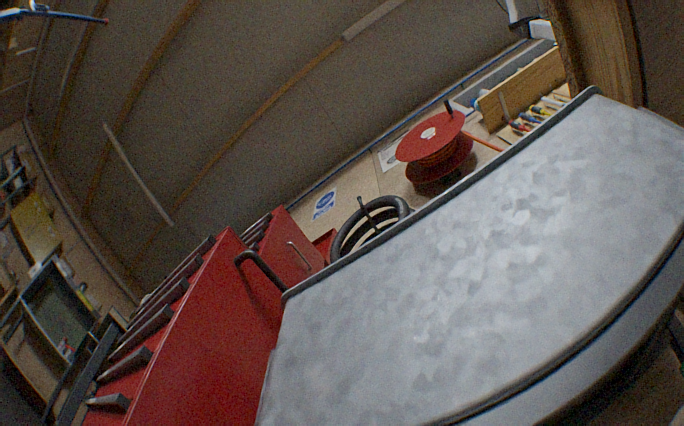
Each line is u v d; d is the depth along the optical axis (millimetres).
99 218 2846
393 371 239
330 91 2185
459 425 168
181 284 479
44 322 1489
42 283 1643
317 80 2144
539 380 151
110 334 723
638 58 212
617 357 105
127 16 1723
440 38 1943
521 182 297
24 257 1515
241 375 476
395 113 2255
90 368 564
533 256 219
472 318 225
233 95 2190
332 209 1755
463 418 169
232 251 641
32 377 1031
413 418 189
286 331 401
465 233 310
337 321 347
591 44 293
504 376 164
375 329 296
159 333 412
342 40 1844
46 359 1364
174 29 1796
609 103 243
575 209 210
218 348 462
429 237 351
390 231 406
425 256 330
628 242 140
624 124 204
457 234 319
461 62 2020
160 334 401
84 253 2588
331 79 2139
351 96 2201
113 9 1649
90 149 2363
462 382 186
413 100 2198
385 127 2314
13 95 1264
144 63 1982
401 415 197
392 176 1531
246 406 441
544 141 311
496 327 200
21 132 1699
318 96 2205
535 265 211
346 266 431
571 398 117
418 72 2087
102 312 2540
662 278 98
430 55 2015
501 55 1665
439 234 342
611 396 200
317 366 306
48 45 1588
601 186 196
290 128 2332
